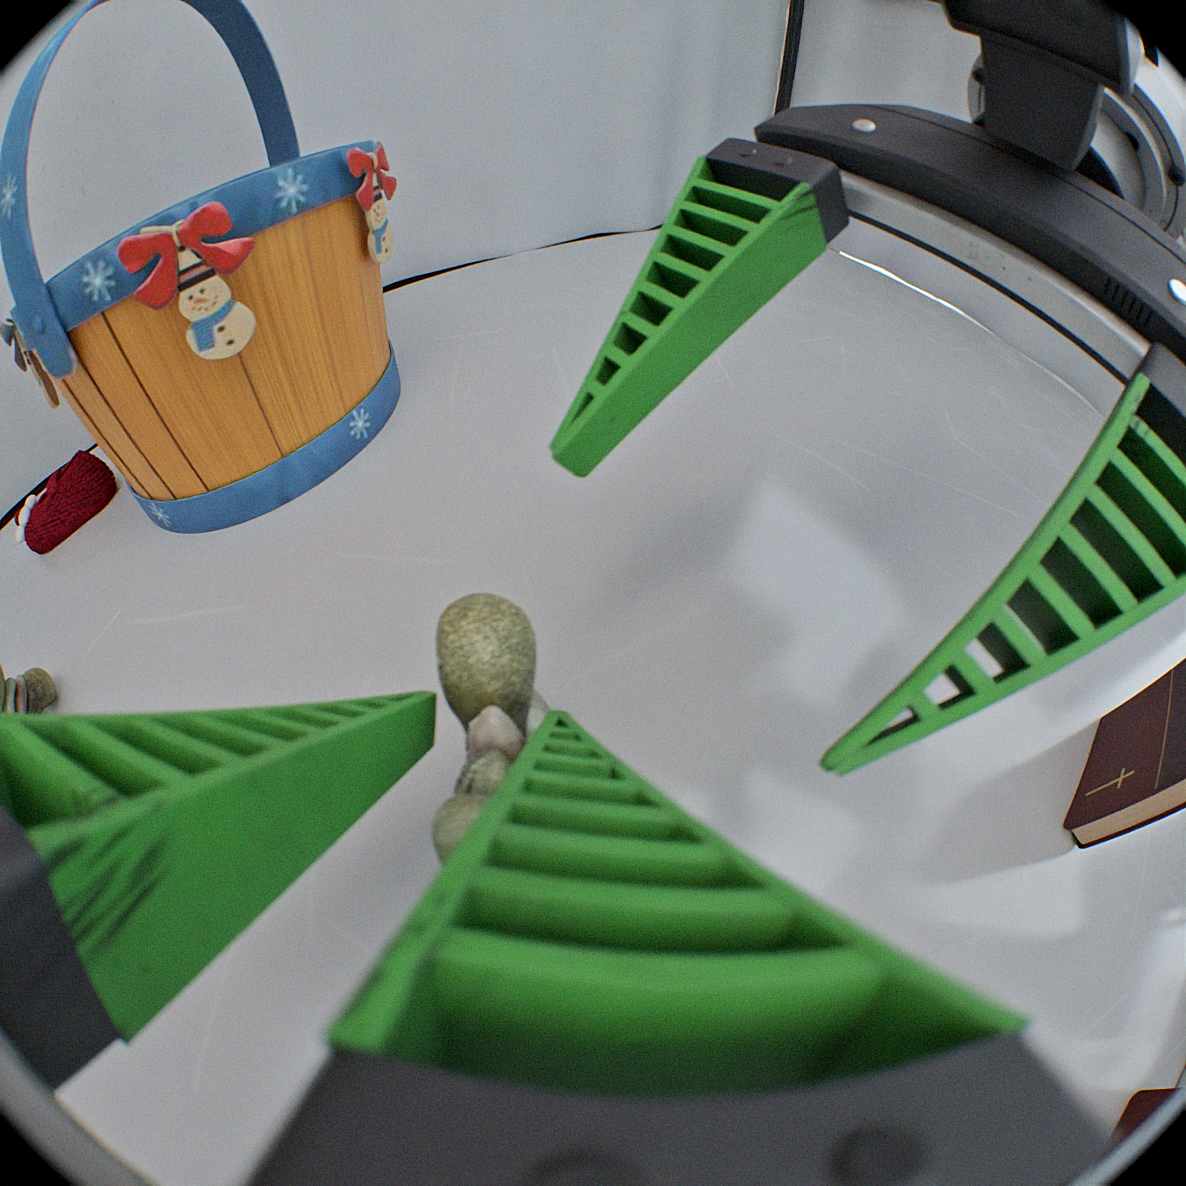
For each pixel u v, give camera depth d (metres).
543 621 0.222
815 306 0.489
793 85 0.525
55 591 0.216
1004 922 0.135
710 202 0.101
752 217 0.094
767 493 0.279
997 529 0.278
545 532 0.253
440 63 0.297
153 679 0.190
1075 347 0.476
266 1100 0.088
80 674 0.185
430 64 0.293
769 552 0.252
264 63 0.147
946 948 0.133
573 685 0.205
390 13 0.218
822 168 0.079
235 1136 0.071
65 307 0.104
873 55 0.382
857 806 0.174
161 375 0.161
